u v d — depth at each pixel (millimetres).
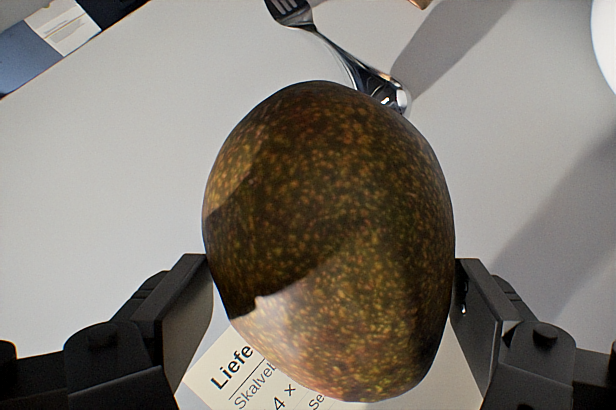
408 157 109
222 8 348
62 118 310
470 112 356
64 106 312
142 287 111
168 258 297
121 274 291
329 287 99
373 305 102
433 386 300
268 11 351
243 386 284
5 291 279
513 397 67
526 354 86
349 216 98
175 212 305
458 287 129
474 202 337
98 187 302
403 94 305
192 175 313
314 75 345
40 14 538
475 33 375
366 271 100
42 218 292
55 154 304
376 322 104
